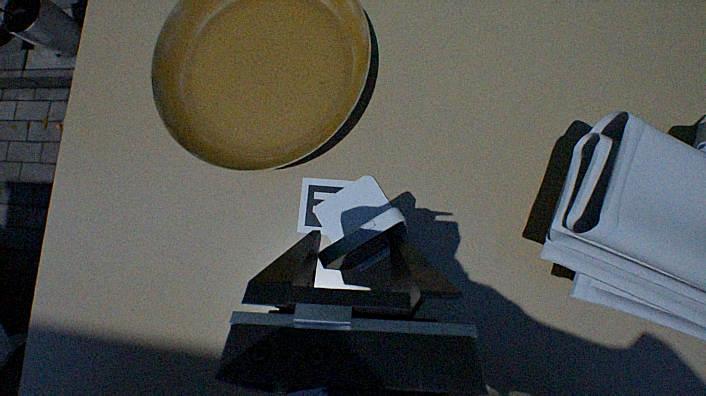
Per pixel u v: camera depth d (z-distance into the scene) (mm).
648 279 190
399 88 274
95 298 293
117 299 289
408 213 260
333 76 277
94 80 322
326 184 273
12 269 1185
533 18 264
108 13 330
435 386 91
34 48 1155
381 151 270
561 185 246
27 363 295
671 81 243
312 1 289
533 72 259
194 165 294
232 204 284
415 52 276
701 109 238
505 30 267
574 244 190
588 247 190
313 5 288
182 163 296
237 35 296
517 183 251
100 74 322
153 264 288
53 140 1226
